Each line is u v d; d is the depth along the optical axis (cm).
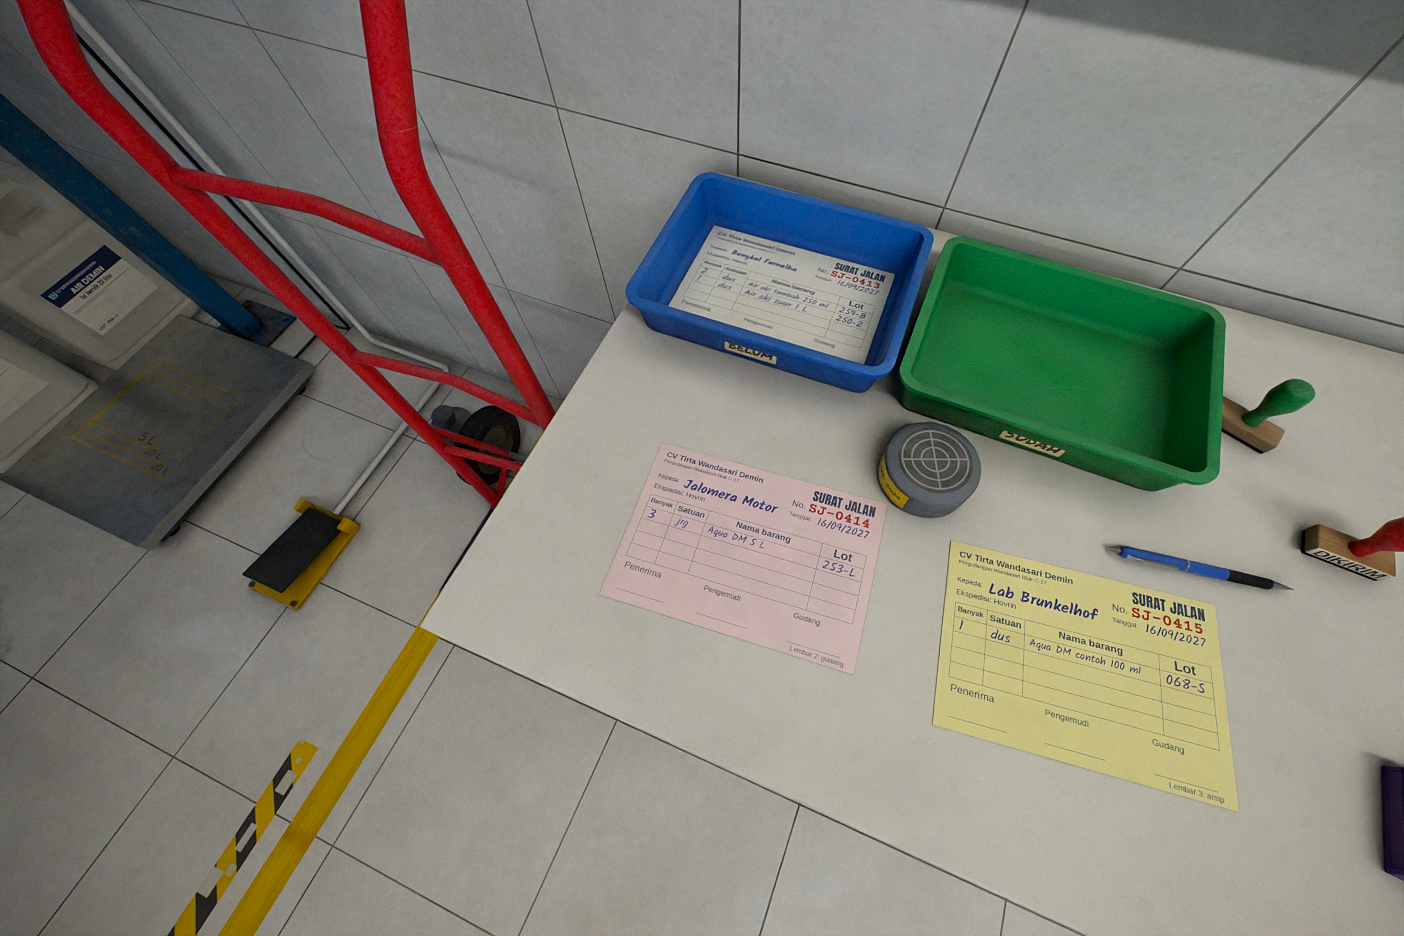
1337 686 40.4
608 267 90.8
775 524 46.0
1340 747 38.7
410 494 132.9
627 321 55.8
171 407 134.7
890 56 50.0
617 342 54.6
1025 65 46.8
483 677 114.5
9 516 130.6
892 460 44.9
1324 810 37.0
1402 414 50.8
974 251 53.8
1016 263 53.1
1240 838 36.3
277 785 105.9
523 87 67.7
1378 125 41.6
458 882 99.2
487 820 103.4
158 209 139.6
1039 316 55.3
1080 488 47.5
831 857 100.8
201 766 107.4
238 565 125.2
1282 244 50.8
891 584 43.8
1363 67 39.4
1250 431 48.2
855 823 36.7
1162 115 46.1
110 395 136.3
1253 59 41.2
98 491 124.8
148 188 131.6
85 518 121.9
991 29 45.6
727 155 64.9
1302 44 39.6
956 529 45.9
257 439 139.7
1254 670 40.9
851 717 39.6
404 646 117.2
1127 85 45.3
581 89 64.8
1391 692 40.3
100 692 113.4
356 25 69.3
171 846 101.7
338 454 137.8
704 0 51.9
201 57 85.3
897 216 63.2
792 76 54.6
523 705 112.2
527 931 96.1
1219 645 41.7
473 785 105.9
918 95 51.8
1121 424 49.8
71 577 124.0
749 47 53.9
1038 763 38.3
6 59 107.2
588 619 42.7
